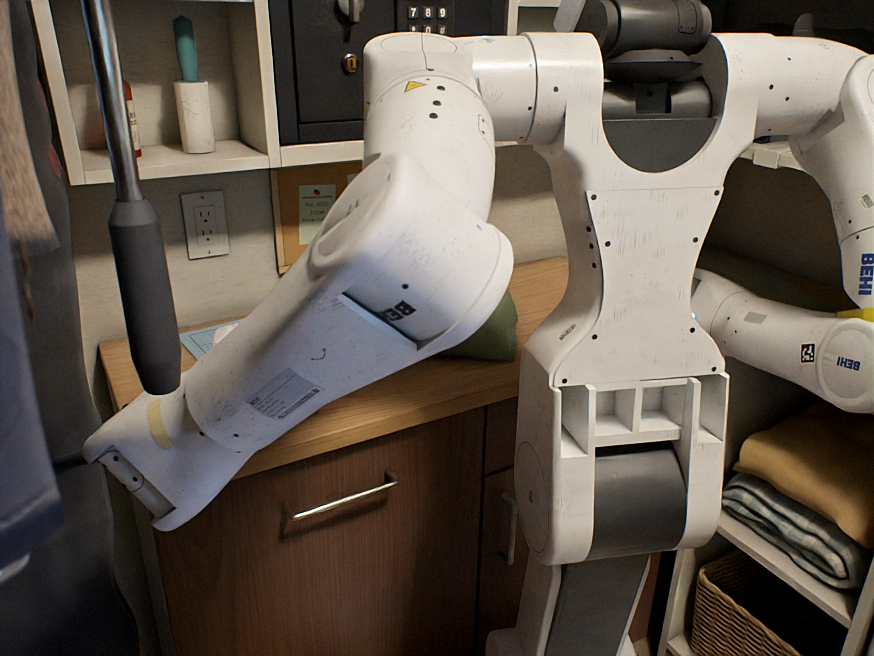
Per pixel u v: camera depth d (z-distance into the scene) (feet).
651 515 2.530
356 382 1.462
